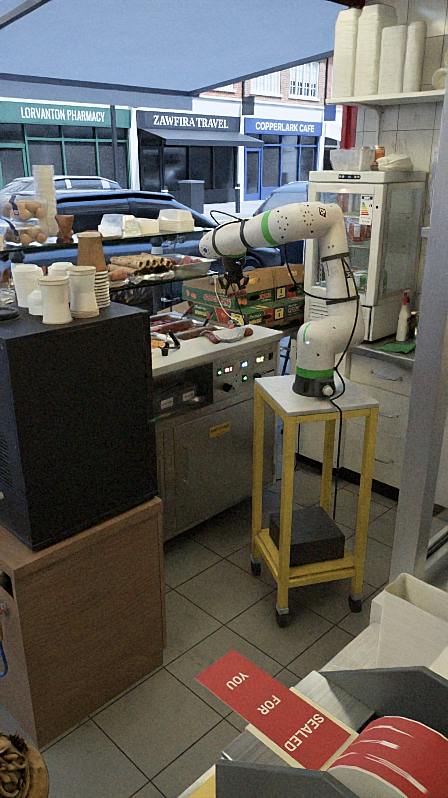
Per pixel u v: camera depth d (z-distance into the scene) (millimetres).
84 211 6404
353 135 3325
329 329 2124
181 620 2391
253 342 2763
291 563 2340
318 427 3361
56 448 1655
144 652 2097
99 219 6530
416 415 997
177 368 2473
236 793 266
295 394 2191
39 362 1553
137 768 1809
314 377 2149
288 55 4884
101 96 5316
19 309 1770
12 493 1684
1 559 1675
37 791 431
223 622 2381
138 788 1751
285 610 2322
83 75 4983
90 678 1944
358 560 2337
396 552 1095
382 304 3083
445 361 954
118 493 1853
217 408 2734
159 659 2164
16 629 1742
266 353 2886
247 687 307
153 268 2820
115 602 1938
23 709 1882
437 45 2905
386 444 3122
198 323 3221
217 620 2391
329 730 284
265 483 3136
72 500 1737
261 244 2202
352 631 2335
